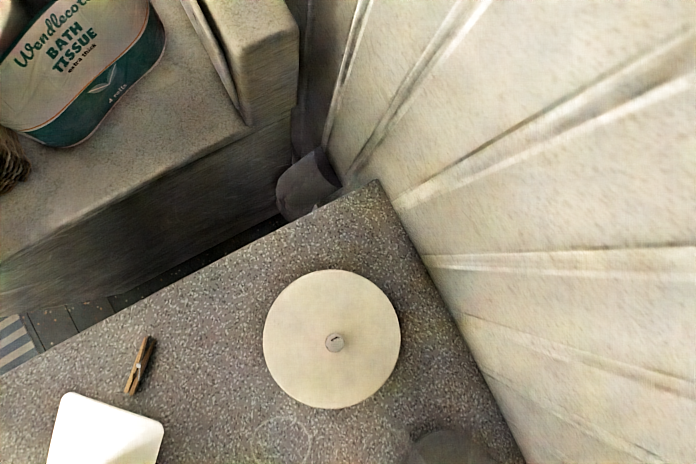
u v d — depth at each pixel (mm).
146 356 434
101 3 317
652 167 146
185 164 470
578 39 149
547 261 249
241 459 448
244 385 454
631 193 162
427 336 485
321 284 406
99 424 411
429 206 389
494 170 256
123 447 404
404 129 354
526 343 335
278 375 395
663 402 197
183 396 445
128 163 451
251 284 464
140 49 410
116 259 754
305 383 397
